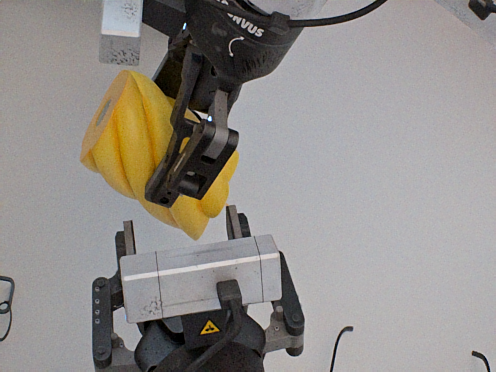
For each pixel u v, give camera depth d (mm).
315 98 984
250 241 583
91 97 976
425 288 888
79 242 899
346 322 870
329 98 985
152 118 714
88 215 913
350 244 907
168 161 676
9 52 1000
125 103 703
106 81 986
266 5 592
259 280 571
